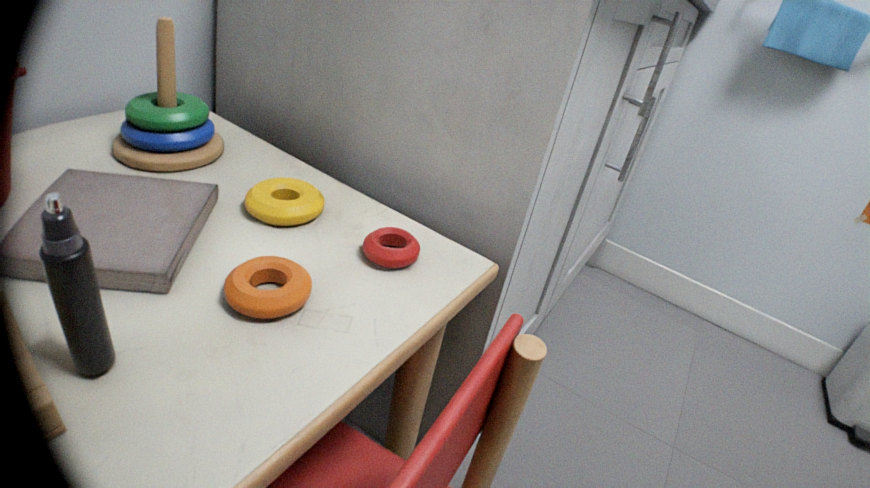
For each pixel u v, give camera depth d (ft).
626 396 3.617
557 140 1.712
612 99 2.394
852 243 4.050
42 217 0.671
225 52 2.229
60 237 0.693
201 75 2.285
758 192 4.289
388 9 1.736
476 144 1.759
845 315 4.266
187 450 0.798
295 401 0.969
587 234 3.743
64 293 0.725
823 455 3.527
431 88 1.766
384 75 1.842
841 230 4.061
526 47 1.552
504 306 2.087
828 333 4.390
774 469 3.294
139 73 1.984
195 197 1.384
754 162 4.223
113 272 1.033
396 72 1.812
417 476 0.779
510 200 1.773
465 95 1.712
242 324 1.105
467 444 1.192
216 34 2.261
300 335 1.132
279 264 1.235
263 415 0.916
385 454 1.673
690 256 4.776
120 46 1.850
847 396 3.782
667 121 4.449
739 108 4.133
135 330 0.984
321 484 1.502
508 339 1.143
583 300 4.607
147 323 1.012
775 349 4.643
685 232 4.719
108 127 1.721
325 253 1.440
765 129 4.092
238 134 1.980
